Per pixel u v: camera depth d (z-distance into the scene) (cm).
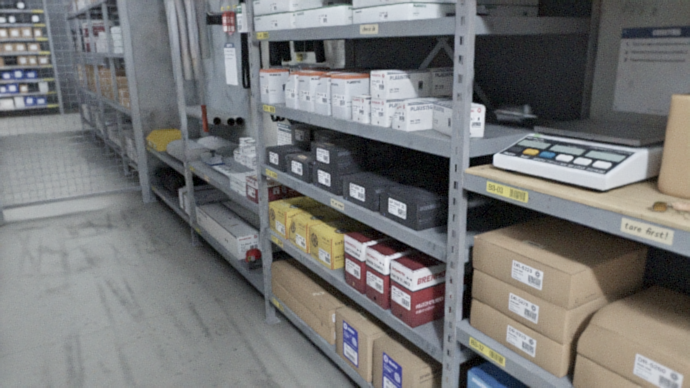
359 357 169.6
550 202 97.0
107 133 619.1
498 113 138.8
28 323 238.2
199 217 316.1
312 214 201.7
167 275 285.6
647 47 120.3
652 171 99.2
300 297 203.8
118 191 409.9
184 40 383.8
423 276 139.9
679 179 89.7
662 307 101.3
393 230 141.4
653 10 118.1
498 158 110.2
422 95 143.4
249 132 337.1
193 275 285.0
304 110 176.8
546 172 101.1
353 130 150.4
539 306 106.2
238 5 299.4
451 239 121.4
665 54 117.3
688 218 80.3
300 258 195.6
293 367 202.1
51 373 201.1
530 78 151.0
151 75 401.2
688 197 88.8
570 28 125.7
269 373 198.7
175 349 215.6
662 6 116.3
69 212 398.8
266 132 313.8
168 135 381.5
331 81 158.5
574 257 106.2
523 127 134.6
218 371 200.5
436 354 133.9
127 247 326.7
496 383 123.7
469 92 112.9
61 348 217.8
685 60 114.0
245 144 304.8
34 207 413.1
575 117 140.8
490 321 119.2
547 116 148.2
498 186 107.1
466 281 149.1
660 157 99.7
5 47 928.1
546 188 98.0
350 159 167.1
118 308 250.4
